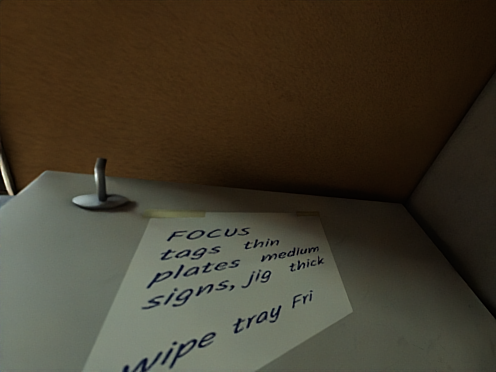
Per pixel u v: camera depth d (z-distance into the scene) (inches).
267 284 6.31
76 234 4.62
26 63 5.13
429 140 20.84
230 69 7.66
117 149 7.09
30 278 3.77
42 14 4.88
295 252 7.96
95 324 3.80
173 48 6.47
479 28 15.02
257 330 5.23
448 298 12.19
